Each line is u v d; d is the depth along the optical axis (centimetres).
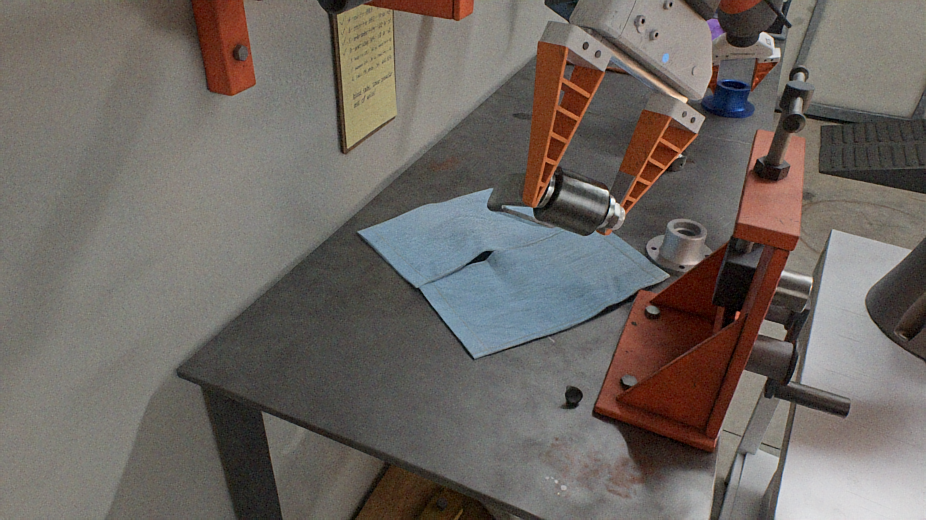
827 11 337.2
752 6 111.1
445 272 86.0
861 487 79.4
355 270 86.9
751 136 126.2
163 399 73.7
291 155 83.3
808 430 86.1
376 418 66.7
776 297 63.2
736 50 124.9
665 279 87.8
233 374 71.0
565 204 40.9
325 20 82.4
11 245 52.8
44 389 59.2
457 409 68.1
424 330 77.8
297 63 79.5
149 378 70.8
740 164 116.4
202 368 71.5
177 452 78.5
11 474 58.6
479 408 68.3
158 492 77.4
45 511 63.2
